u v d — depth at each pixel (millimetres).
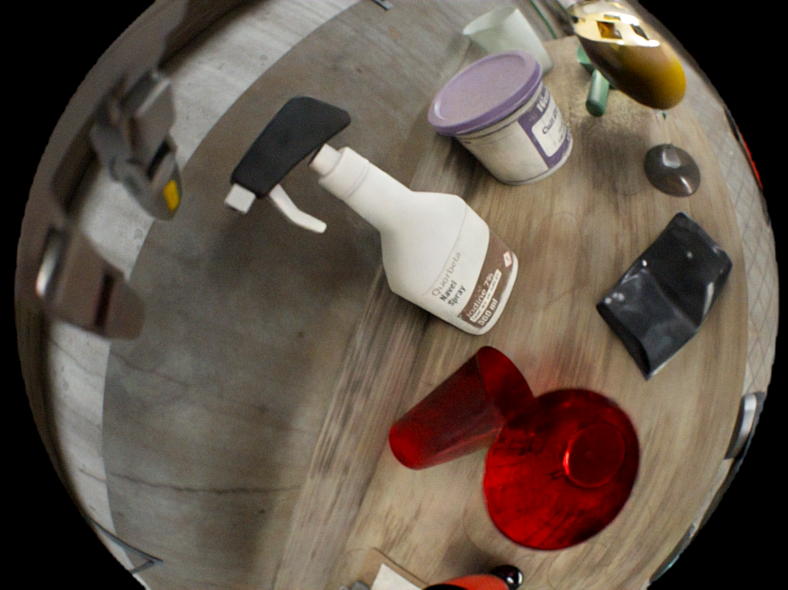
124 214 172
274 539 265
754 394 88
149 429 189
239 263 249
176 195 102
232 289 246
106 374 162
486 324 290
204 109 204
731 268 105
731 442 107
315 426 305
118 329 72
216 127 216
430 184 360
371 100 322
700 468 86
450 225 232
